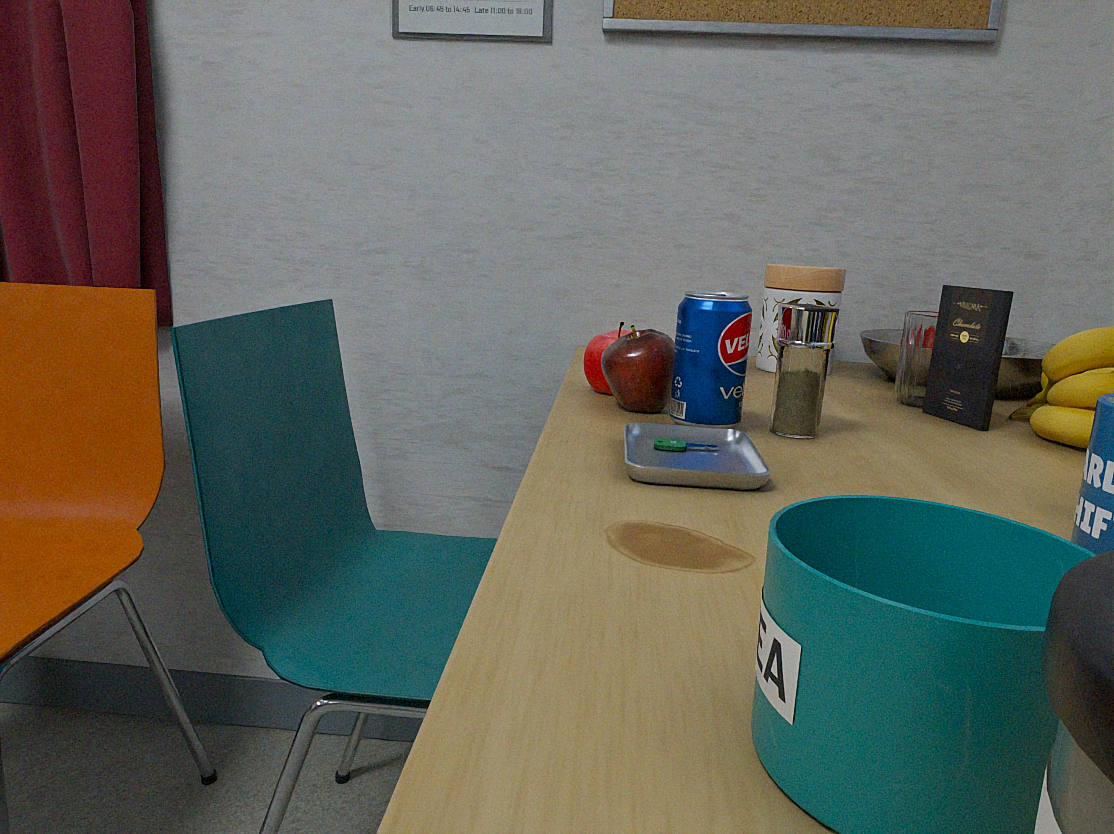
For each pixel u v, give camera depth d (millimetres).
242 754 1345
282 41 1151
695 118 1128
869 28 1067
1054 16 1060
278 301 1241
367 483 1299
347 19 1137
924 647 195
